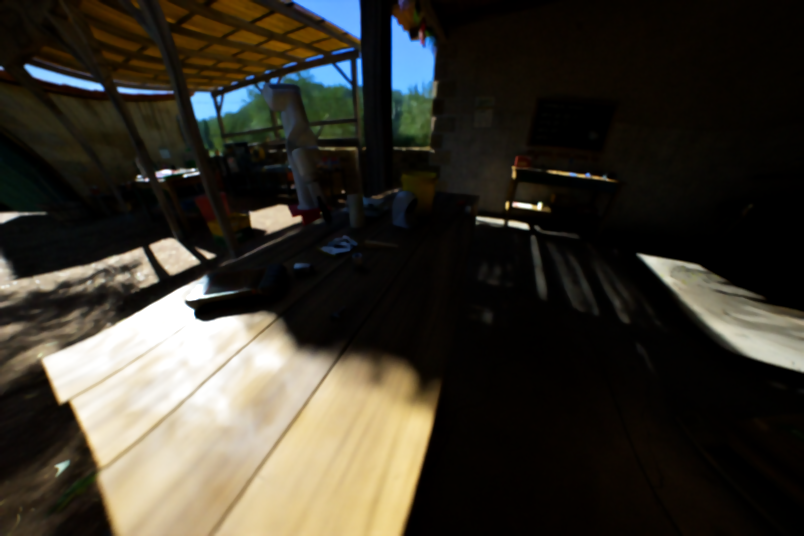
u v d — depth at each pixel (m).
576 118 2.567
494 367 1.148
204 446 0.216
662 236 2.767
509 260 2.234
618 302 1.593
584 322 1.420
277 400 0.283
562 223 3.306
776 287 1.684
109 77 1.635
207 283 0.469
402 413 0.276
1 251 2.260
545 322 1.439
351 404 0.286
